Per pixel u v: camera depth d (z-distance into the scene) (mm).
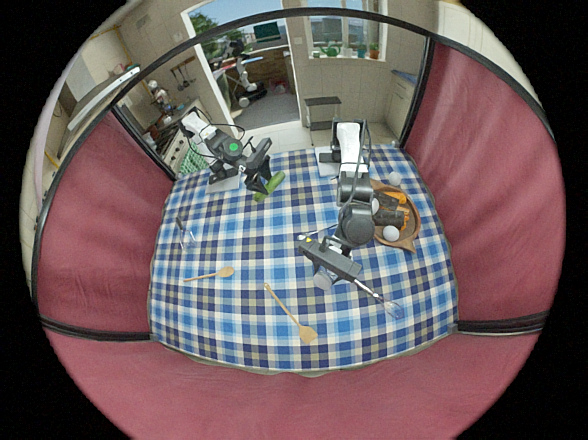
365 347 473
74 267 230
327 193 783
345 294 581
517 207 170
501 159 211
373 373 365
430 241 602
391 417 123
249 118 2534
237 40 1633
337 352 484
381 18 223
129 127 525
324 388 339
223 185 887
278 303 601
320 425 160
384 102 1751
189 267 713
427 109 534
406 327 473
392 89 1478
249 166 450
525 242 129
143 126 1209
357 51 1142
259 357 507
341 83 1563
